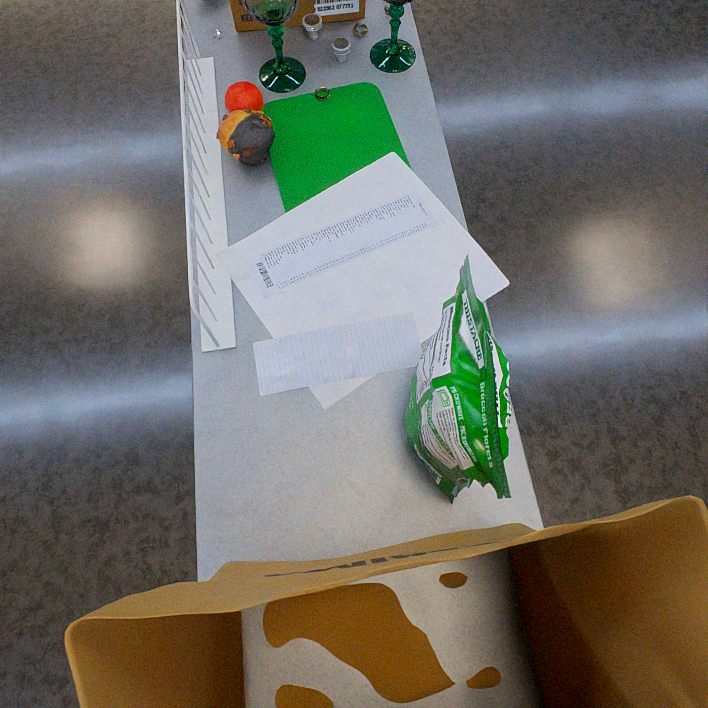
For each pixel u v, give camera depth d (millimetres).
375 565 329
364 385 648
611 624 333
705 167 1991
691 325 1752
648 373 1690
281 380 649
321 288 692
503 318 1763
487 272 707
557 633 421
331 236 721
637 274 1823
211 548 579
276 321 678
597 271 1828
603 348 1722
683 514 267
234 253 714
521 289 1803
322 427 628
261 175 765
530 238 1877
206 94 819
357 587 564
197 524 588
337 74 837
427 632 549
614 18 2287
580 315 1766
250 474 608
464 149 2025
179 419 1638
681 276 1820
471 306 433
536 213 1917
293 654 541
